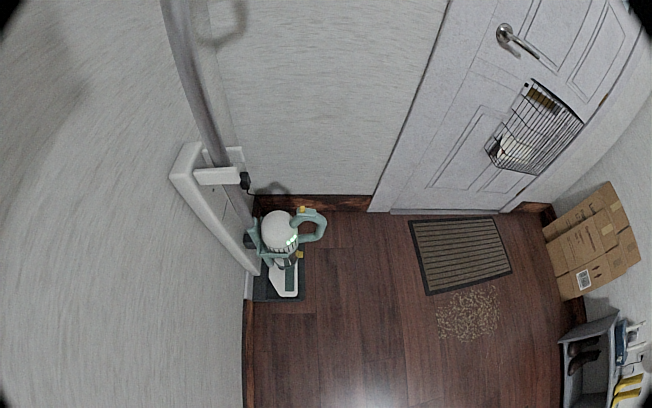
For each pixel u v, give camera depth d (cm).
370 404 64.8
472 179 89.2
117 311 16.3
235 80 47.7
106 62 11.7
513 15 25.0
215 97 44.9
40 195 7.2
